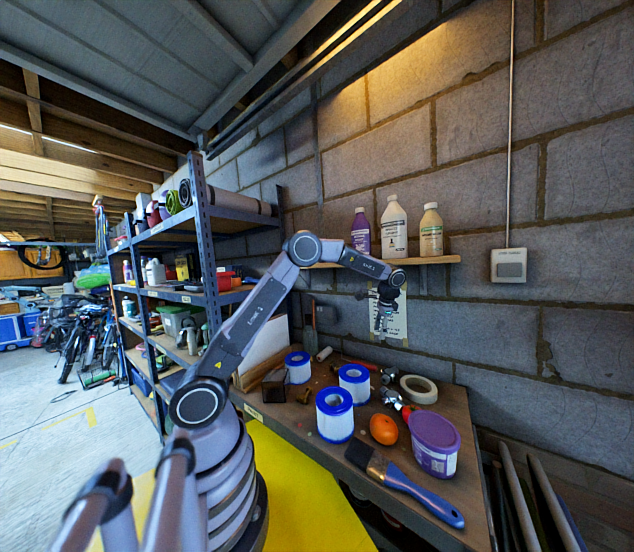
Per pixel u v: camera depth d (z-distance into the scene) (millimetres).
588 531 516
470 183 576
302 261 395
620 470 473
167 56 634
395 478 377
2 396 2204
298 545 381
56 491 1183
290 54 865
